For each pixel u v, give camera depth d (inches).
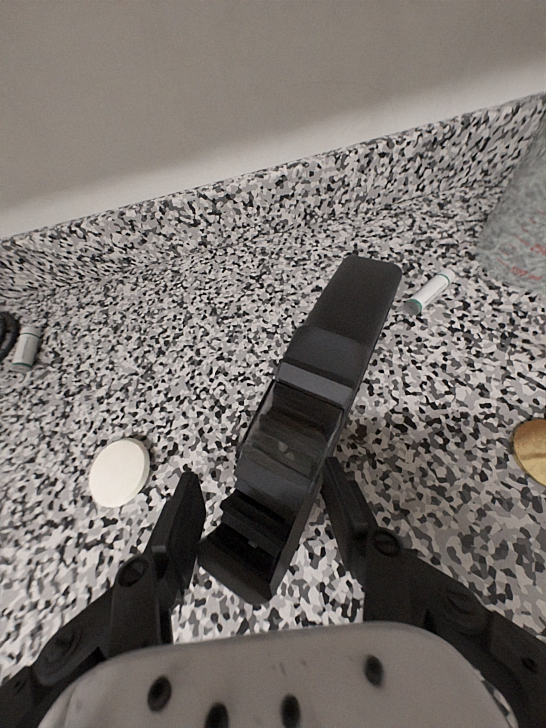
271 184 9.14
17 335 10.69
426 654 2.15
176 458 7.47
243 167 9.11
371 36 6.86
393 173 9.49
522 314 7.72
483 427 6.58
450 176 9.95
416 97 8.15
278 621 5.58
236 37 6.51
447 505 5.99
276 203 9.78
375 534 3.51
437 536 5.78
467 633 2.67
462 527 5.78
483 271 8.59
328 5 6.31
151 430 7.98
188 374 8.65
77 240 9.85
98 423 8.38
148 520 6.87
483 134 8.82
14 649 6.11
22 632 6.23
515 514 5.74
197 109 7.58
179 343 9.28
